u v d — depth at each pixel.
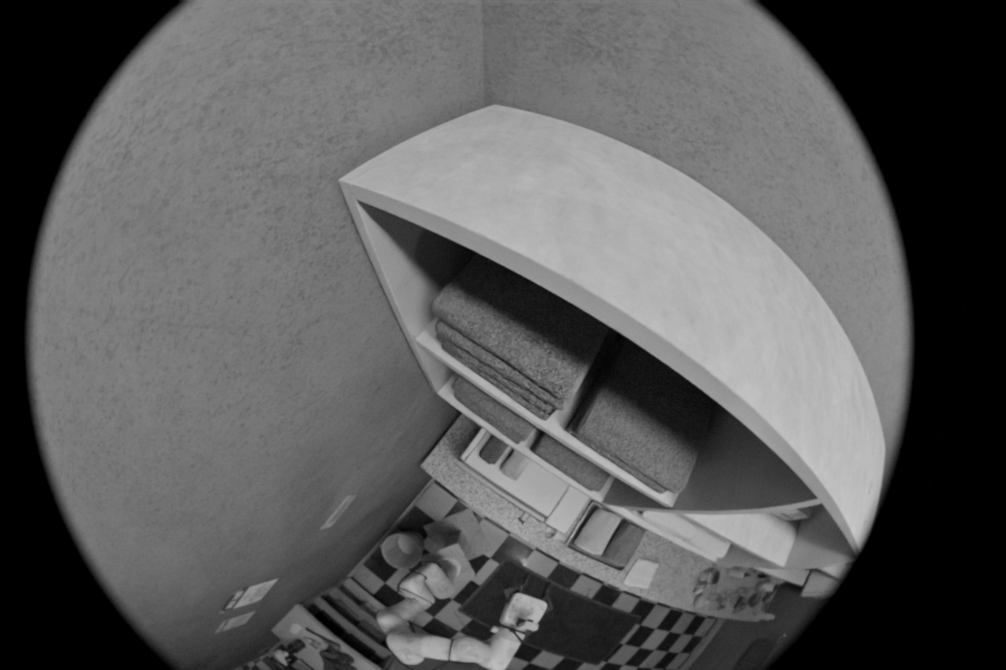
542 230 0.162
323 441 0.449
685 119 0.169
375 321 0.413
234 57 0.064
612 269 0.147
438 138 0.236
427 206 0.177
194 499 0.205
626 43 0.136
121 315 0.089
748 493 0.175
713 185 0.202
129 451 0.106
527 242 0.157
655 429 0.312
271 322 0.249
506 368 0.332
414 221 0.193
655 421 0.317
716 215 0.184
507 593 0.525
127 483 0.097
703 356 0.119
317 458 0.456
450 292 0.338
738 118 0.118
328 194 0.228
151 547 0.110
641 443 0.306
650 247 0.156
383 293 0.394
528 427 0.554
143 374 0.122
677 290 0.140
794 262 0.163
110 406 0.084
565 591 1.445
